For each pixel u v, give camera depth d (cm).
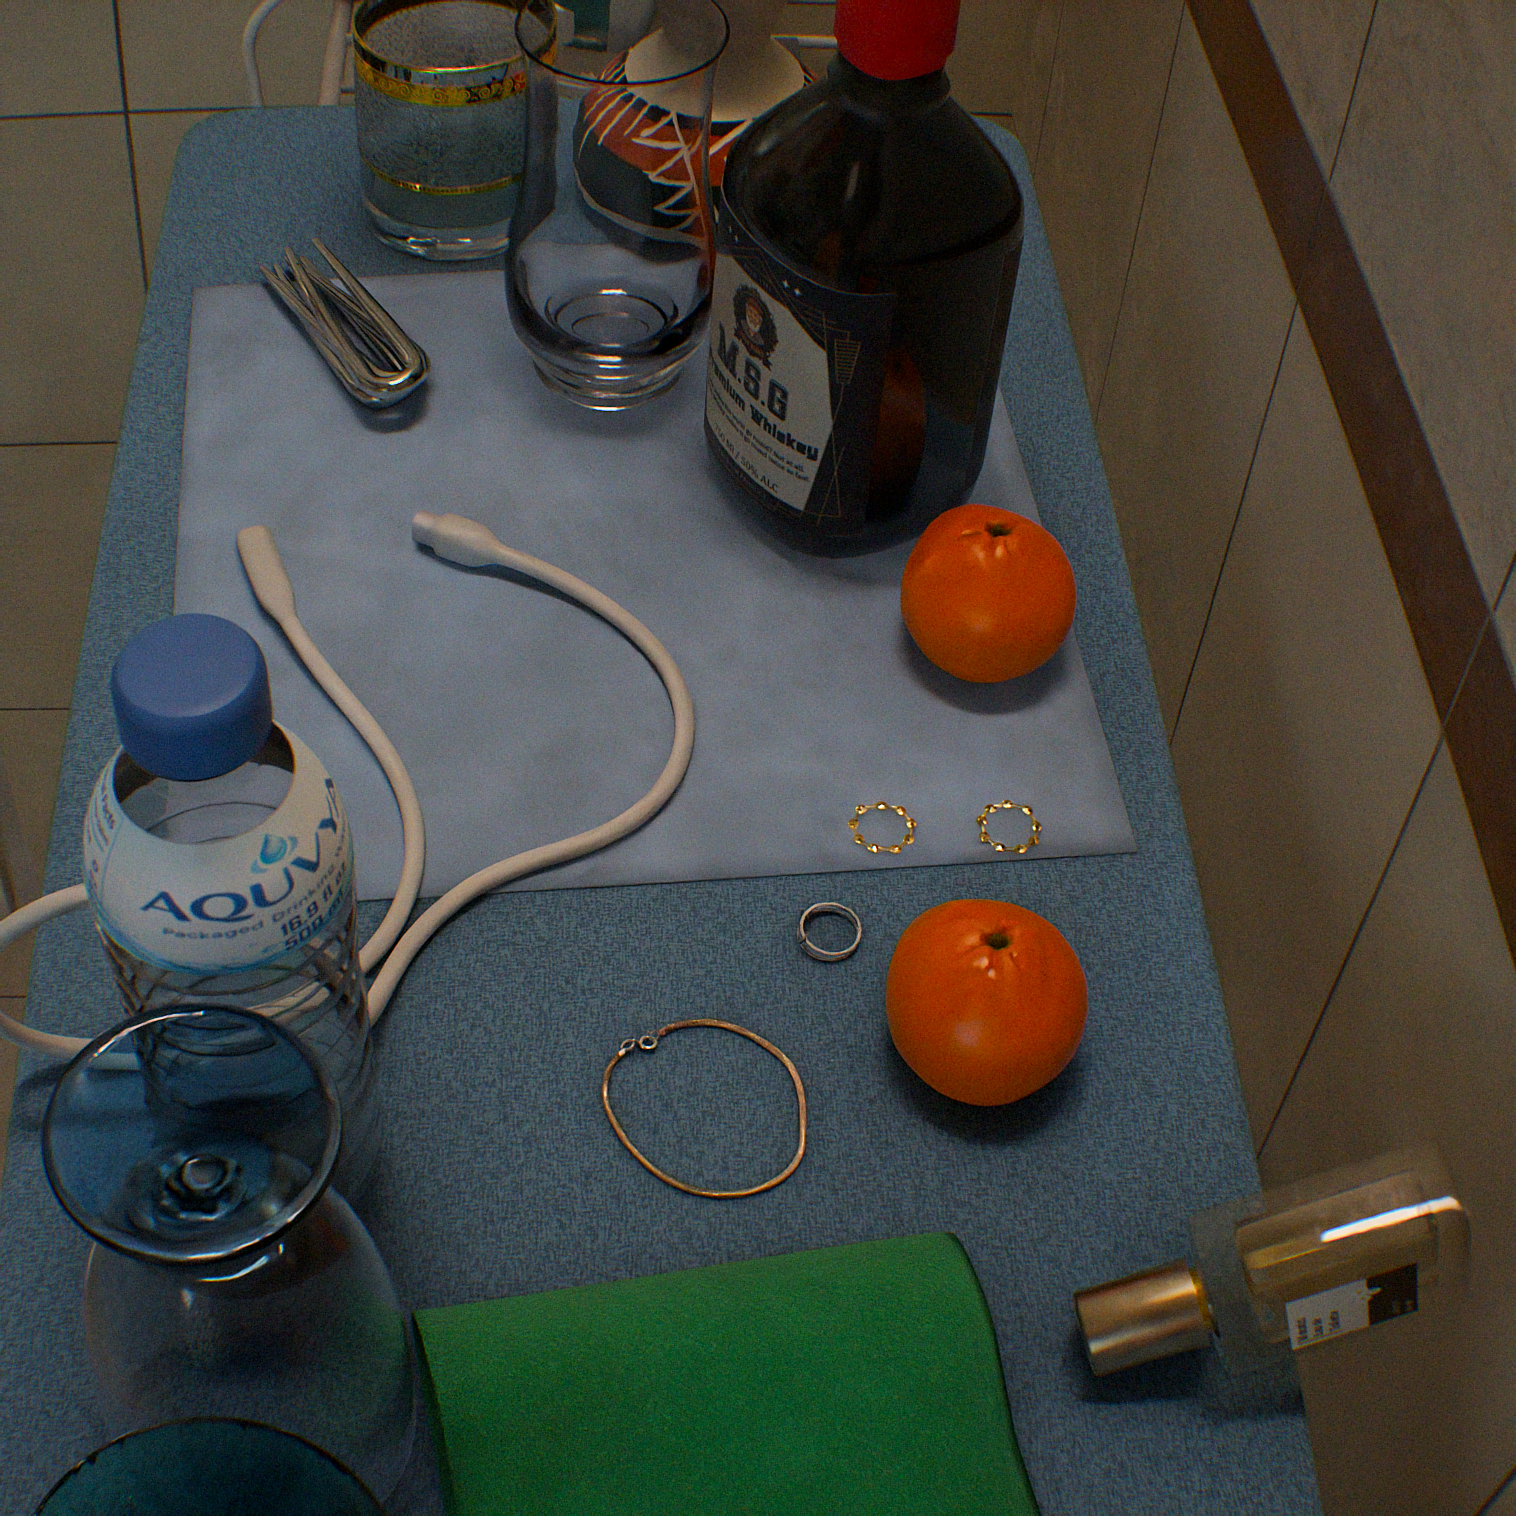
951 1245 63.6
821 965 71.1
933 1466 59.5
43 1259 62.8
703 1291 61.5
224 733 48.9
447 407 85.7
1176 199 96.3
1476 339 64.8
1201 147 92.3
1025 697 78.5
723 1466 59.1
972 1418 60.3
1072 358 90.2
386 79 85.1
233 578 79.5
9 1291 62.1
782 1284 61.7
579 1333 59.9
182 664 49.3
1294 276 80.8
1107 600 81.8
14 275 133.4
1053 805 75.6
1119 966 71.8
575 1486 58.5
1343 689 77.2
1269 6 82.4
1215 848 92.5
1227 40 87.6
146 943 52.1
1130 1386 62.8
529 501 82.9
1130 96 103.3
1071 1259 65.3
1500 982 63.8
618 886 72.5
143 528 80.9
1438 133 66.8
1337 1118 77.6
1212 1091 69.1
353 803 73.7
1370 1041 74.5
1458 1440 65.7
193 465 83.0
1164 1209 66.5
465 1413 58.1
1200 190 92.7
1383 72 71.1
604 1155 66.4
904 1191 66.3
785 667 78.6
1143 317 102.4
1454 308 66.3
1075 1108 68.5
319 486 82.7
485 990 69.7
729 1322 60.5
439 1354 59.0
